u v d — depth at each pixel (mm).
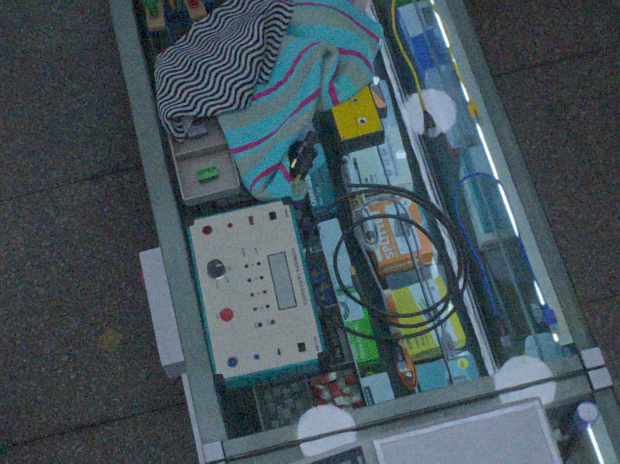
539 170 2507
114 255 2544
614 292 2369
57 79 2761
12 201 2633
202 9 1614
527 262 1407
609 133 2524
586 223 2441
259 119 1523
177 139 1521
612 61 2599
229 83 1523
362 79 1491
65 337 2475
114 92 2726
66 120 2709
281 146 1462
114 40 2790
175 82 1535
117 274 2523
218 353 1361
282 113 1514
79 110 2716
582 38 2634
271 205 1435
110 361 2439
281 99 1525
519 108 2577
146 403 2390
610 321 2344
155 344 2443
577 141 2525
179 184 1491
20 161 2676
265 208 1434
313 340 1353
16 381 2445
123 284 2511
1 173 2669
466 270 1410
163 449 2344
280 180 1440
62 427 2390
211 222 1435
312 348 1349
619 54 2605
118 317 2480
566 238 2432
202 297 1394
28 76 2775
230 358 1356
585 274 2393
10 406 2423
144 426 2369
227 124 1517
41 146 2687
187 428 2356
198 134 1531
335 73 1478
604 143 2515
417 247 1433
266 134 1509
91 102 2722
